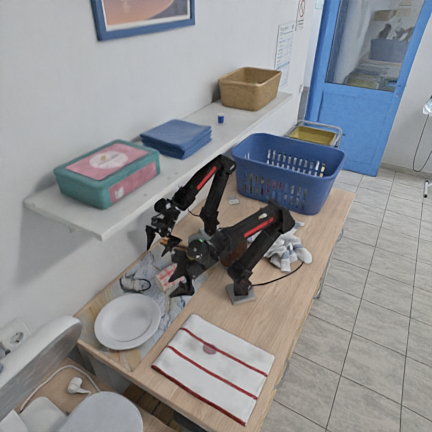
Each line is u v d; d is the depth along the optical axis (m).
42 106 0.884
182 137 1.157
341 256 2.800
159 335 1.161
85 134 1.035
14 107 0.821
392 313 2.334
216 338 1.151
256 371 1.057
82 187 0.866
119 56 1.061
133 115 1.195
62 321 0.789
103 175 0.878
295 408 1.809
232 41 1.652
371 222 3.200
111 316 1.206
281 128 2.779
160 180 1.013
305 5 2.388
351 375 1.965
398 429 1.742
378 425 1.751
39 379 0.840
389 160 4.050
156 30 1.141
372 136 3.720
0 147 0.820
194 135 1.162
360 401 1.845
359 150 3.868
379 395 1.874
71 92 0.948
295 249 1.505
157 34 1.180
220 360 1.087
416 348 2.116
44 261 1.042
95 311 1.239
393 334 2.196
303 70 2.832
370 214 3.309
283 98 1.722
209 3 1.393
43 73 0.860
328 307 2.365
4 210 0.878
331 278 2.593
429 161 3.836
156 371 1.059
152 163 0.993
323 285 2.388
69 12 0.873
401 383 1.932
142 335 1.130
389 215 3.301
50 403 1.062
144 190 0.964
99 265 1.275
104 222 0.836
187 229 1.649
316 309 2.348
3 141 0.822
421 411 1.818
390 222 3.206
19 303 1.006
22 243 0.954
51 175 0.972
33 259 1.004
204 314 1.237
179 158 1.133
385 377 1.959
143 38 1.128
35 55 0.829
